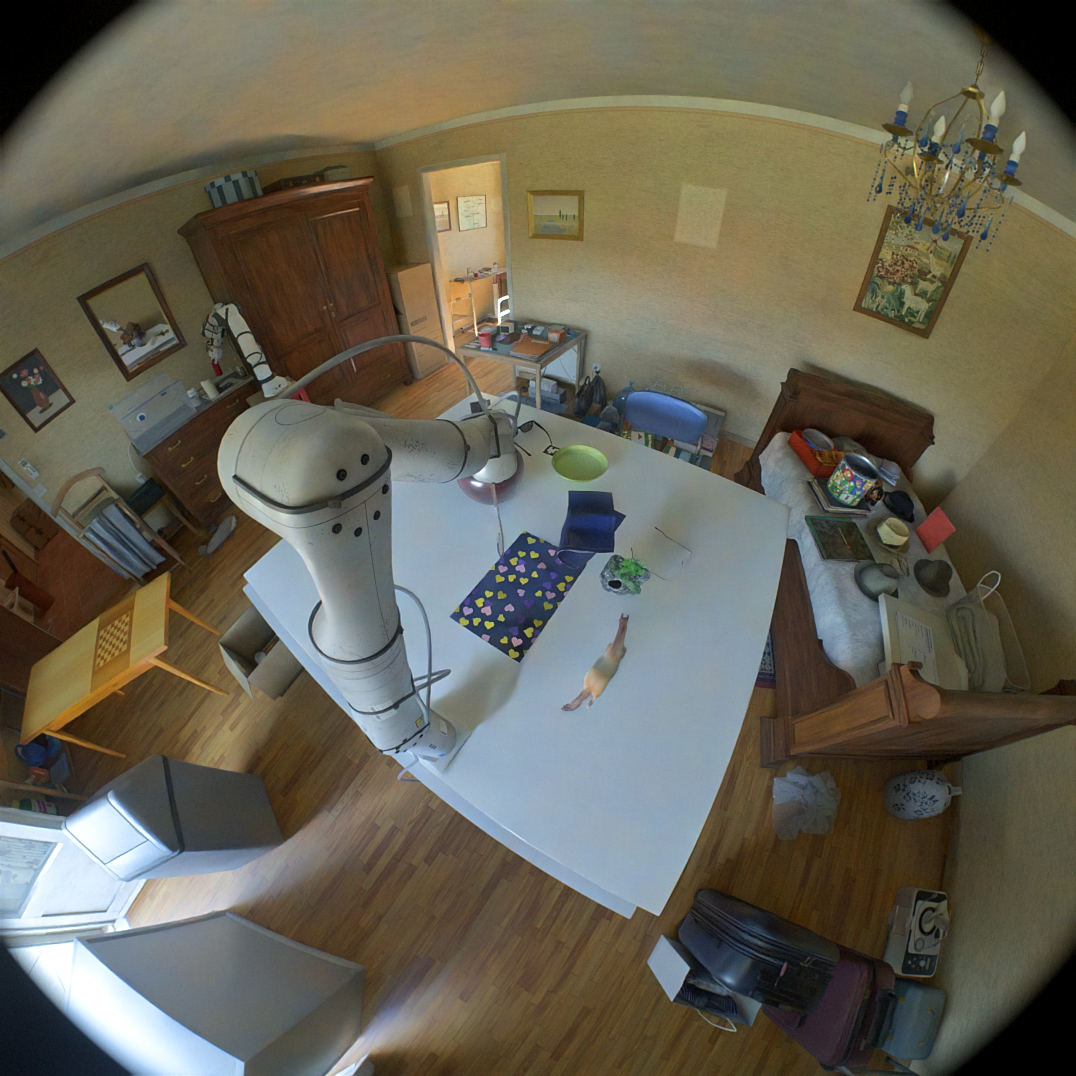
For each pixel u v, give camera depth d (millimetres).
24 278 686
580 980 831
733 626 868
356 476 190
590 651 842
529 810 618
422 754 597
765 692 1565
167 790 728
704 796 617
